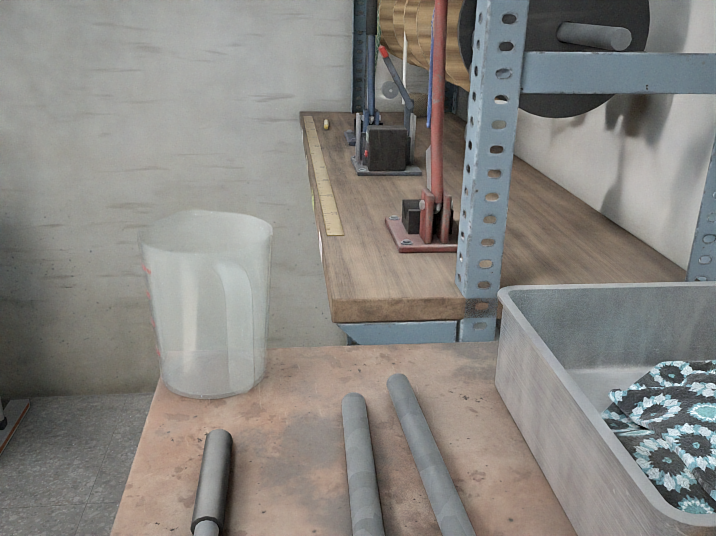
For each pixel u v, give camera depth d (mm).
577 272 839
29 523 1686
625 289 644
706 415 527
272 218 2072
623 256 895
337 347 732
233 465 546
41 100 1885
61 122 1910
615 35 687
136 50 1864
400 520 492
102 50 1855
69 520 1697
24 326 2114
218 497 480
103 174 1974
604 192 1077
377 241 930
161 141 1957
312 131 1662
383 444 575
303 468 544
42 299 2089
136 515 492
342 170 1304
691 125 847
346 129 1706
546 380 525
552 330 652
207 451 528
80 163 1955
